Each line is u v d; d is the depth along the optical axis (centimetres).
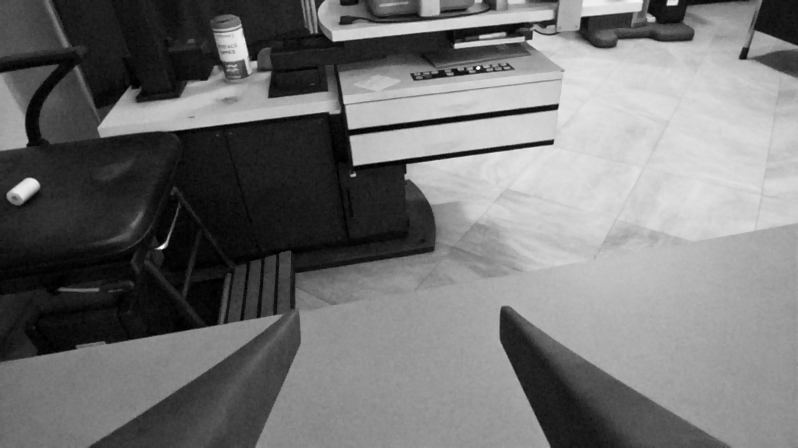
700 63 320.3
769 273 54.9
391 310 53.4
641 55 337.4
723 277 54.8
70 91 219.2
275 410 44.2
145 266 106.9
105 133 136.6
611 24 150.0
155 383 47.2
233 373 10.7
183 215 160.1
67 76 218.4
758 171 211.9
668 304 52.0
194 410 9.0
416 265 174.0
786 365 45.1
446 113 148.6
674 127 248.8
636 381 44.7
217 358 49.3
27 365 49.7
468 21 140.6
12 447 42.4
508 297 54.1
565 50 353.0
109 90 194.6
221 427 9.0
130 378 47.8
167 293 112.1
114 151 119.1
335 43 147.2
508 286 55.4
